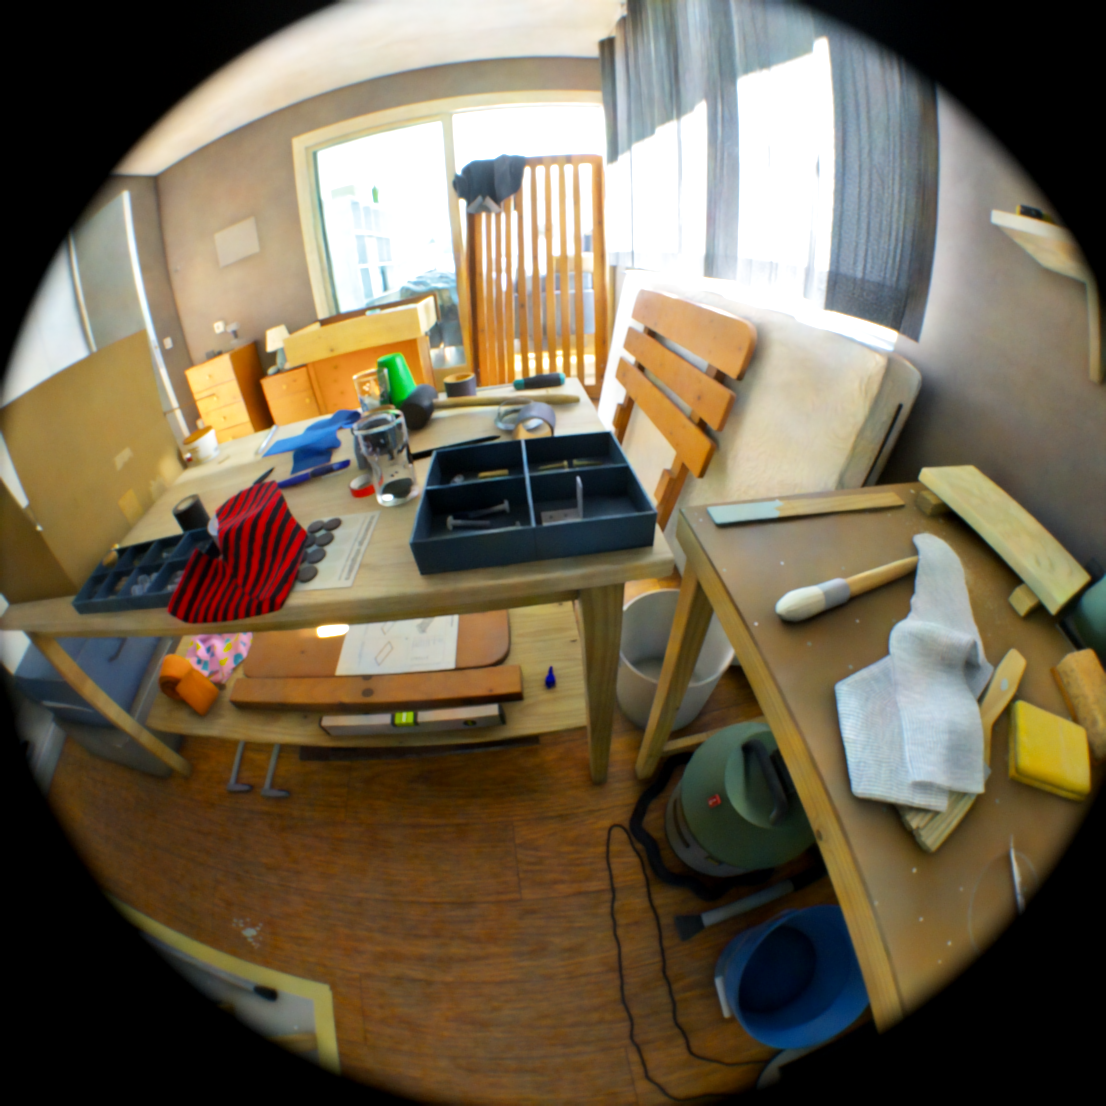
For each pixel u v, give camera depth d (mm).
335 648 886
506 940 564
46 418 243
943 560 320
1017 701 179
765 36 397
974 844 124
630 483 428
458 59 1347
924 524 376
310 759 765
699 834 545
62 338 717
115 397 397
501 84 1560
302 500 482
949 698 196
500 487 419
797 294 825
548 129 3056
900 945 96
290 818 729
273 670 823
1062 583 227
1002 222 196
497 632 927
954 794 146
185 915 417
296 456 571
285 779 812
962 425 513
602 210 2121
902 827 153
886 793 161
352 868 659
